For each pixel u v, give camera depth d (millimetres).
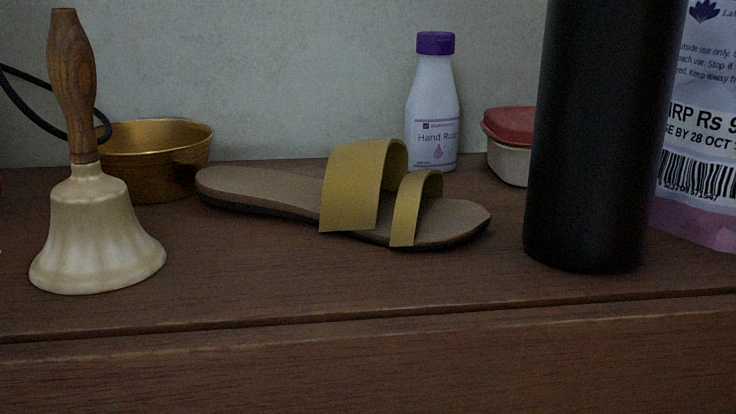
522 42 653
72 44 366
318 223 481
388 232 460
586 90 380
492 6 636
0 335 348
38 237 465
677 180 467
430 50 564
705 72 440
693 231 467
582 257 413
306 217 484
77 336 354
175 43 604
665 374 400
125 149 592
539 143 416
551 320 375
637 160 391
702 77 443
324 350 358
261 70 625
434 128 587
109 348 344
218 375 353
